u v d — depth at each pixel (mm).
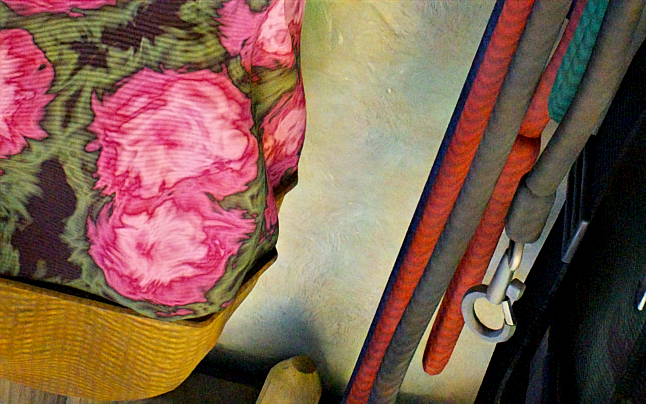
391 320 683
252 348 908
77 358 676
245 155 597
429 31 717
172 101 585
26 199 611
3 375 706
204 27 581
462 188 551
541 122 586
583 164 592
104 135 586
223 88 587
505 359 668
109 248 608
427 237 641
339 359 903
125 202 595
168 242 613
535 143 592
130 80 581
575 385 591
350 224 819
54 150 589
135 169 590
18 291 636
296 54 651
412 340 609
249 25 585
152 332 641
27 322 649
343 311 871
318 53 737
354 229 821
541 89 577
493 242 629
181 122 588
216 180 601
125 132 586
